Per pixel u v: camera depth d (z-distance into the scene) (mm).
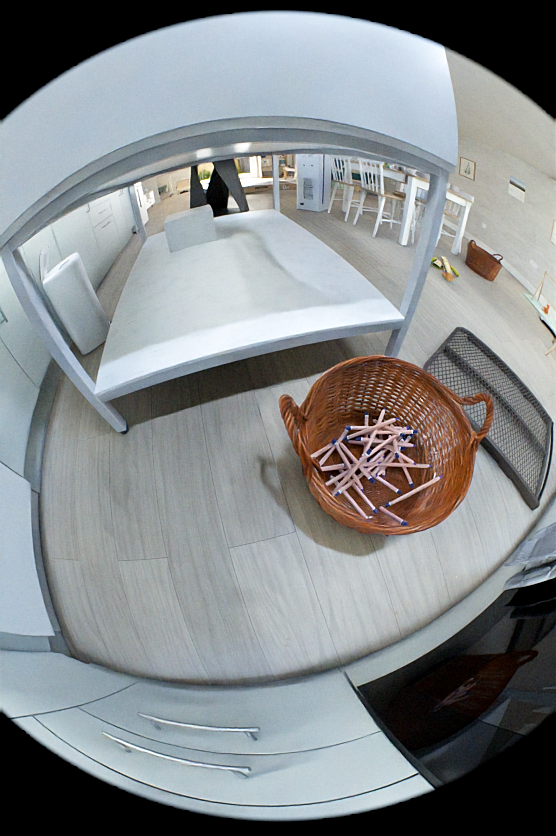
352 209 2306
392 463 656
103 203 1142
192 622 484
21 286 241
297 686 278
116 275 1508
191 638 454
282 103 131
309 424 590
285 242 1023
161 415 817
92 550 565
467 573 500
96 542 582
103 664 316
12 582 232
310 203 2042
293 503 666
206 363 655
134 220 2050
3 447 439
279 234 1093
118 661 348
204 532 625
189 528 630
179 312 742
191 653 425
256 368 906
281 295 762
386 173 1241
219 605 518
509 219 1333
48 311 770
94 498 659
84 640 359
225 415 810
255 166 4611
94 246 1189
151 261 1028
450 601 462
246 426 789
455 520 599
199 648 438
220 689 338
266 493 682
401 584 524
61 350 433
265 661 424
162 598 515
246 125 177
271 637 469
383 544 592
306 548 601
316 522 637
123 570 547
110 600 484
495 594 282
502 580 316
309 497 673
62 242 752
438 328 1038
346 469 695
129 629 439
